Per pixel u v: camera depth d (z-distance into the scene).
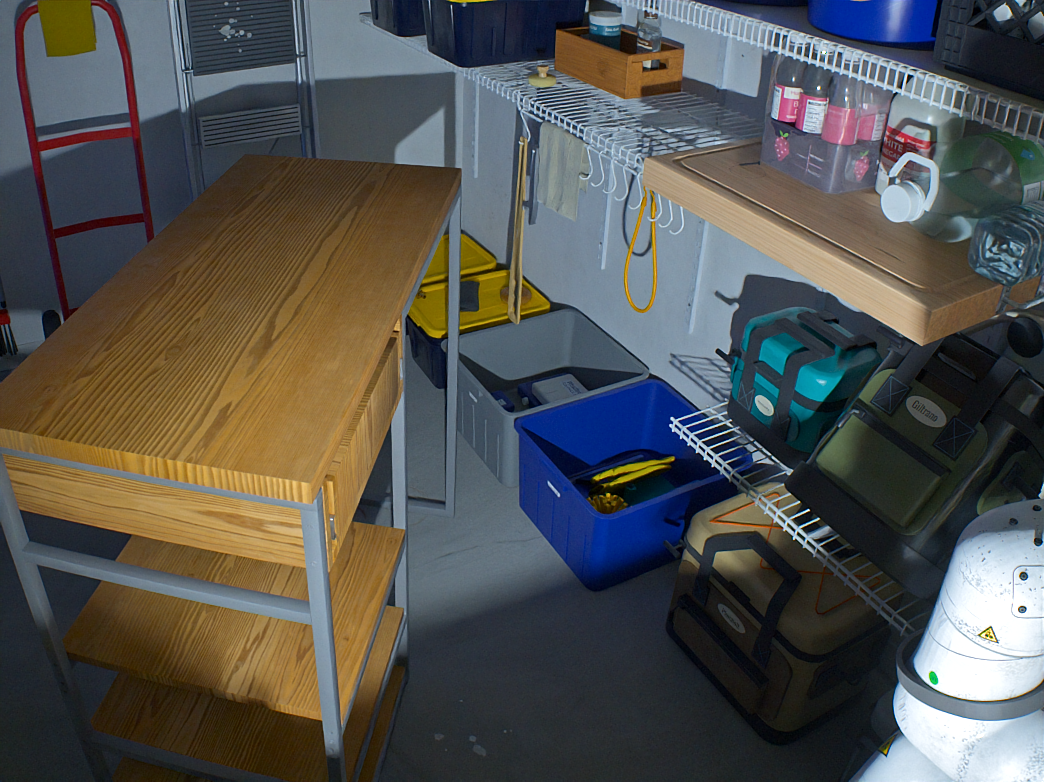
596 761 1.698
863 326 1.776
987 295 1.119
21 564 1.295
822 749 1.673
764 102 1.928
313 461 1.085
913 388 1.262
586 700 1.835
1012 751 0.461
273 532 1.155
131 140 2.911
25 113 2.483
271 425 1.151
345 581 1.564
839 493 1.278
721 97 2.039
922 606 1.718
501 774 1.684
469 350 2.711
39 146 2.547
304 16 2.881
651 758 1.695
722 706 1.794
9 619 2.053
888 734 1.405
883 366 1.328
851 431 1.286
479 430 2.544
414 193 1.828
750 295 2.090
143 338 1.348
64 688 1.429
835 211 1.350
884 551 1.187
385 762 1.718
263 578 1.572
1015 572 0.443
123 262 3.072
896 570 1.169
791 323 1.659
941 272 1.160
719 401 2.267
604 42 2.231
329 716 1.273
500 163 3.150
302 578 1.572
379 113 3.218
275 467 1.076
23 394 1.218
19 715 1.806
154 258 1.591
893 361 1.314
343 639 1.446
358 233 1.664
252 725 1.529
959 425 1.183
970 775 0.479
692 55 2.119
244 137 2.948
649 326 2.503
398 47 3.141
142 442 1.122
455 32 2.302
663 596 2.090
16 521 1.264
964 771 0.482
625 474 2.360
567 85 2.199
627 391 2.422
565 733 1.763
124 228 3.024
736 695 1.732
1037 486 1.212
